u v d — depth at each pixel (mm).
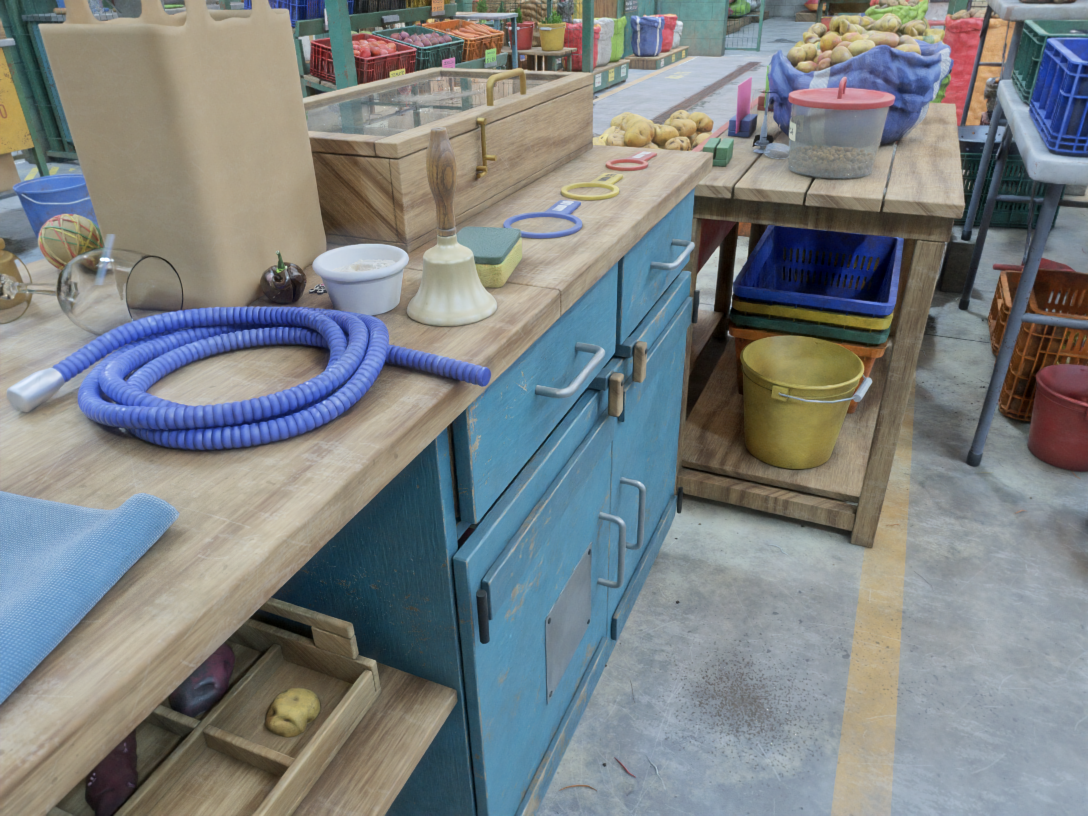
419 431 561
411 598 773
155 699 375
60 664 365
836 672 1387
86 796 700
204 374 620
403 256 718
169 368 615
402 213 845
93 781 704
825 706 1325
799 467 1762
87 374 624
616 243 898
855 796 1183
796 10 15419
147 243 701
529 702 965
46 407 579
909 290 1400
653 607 1534
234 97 690
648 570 1445
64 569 394
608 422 1024
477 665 787
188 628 387
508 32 6734
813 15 14221
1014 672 1379
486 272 762
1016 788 1189
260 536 443
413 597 771
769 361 1865
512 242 794
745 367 1720
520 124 1060
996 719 1296
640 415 1216
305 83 4218
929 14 8389
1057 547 1663
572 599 1051
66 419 563
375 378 576
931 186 1376
